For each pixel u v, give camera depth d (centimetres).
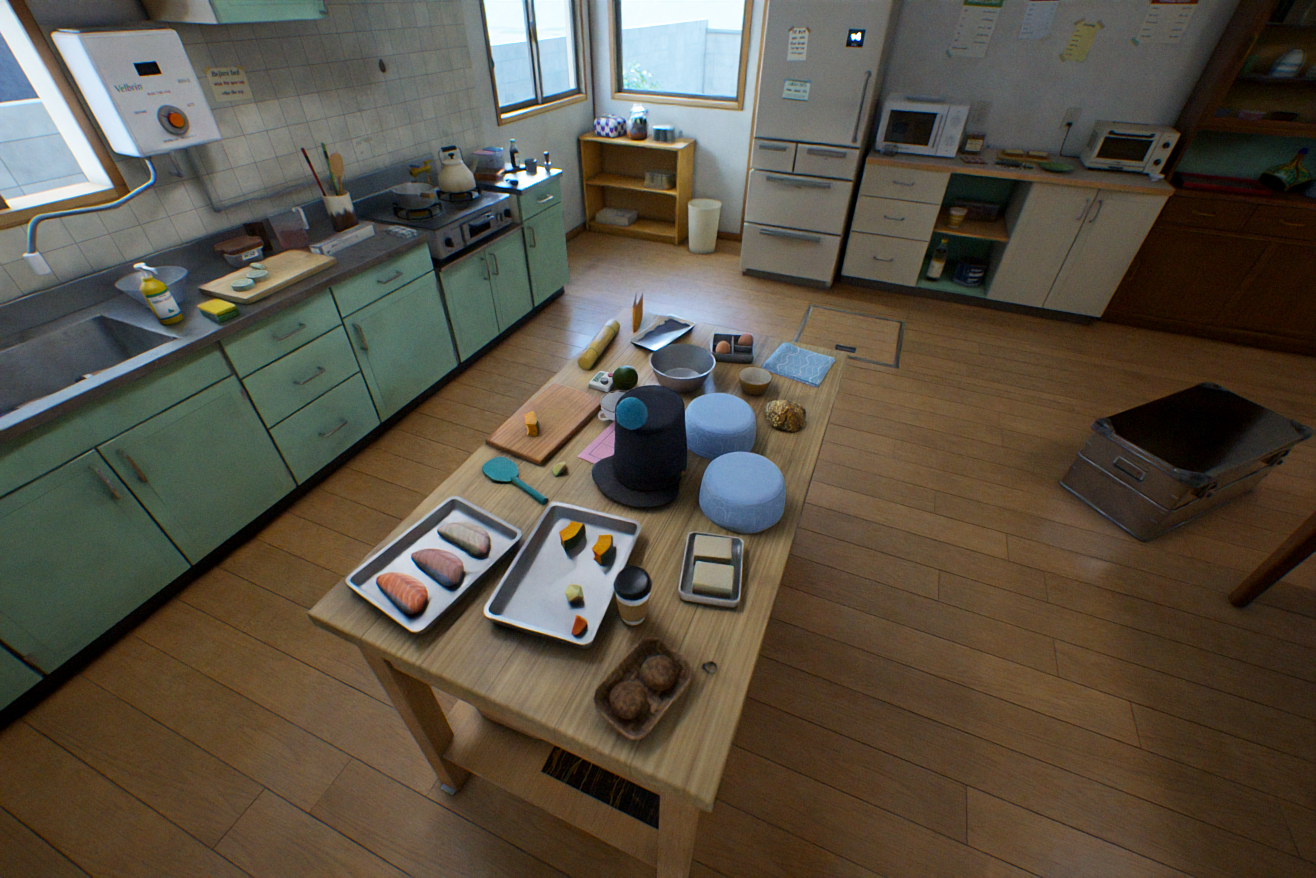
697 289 411.2
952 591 208.5
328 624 99.9
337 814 150.3
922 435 280.7
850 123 340.8
